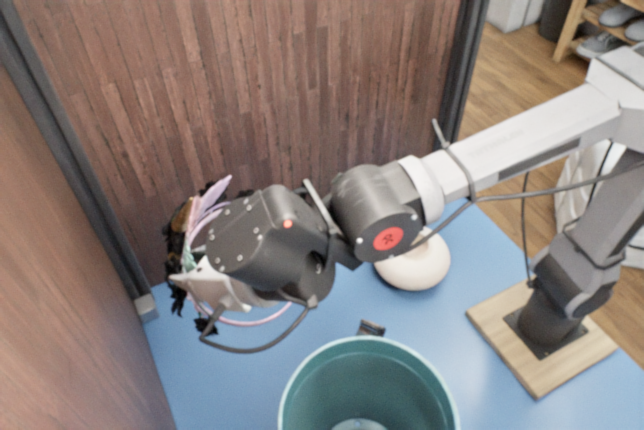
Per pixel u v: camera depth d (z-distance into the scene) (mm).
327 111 744
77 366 299
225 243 364
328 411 636
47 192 431
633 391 688
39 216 362
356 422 667
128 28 531
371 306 784
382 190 377
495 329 737
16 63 475
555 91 2401
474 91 2414
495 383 699
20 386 201
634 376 702
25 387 206
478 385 698
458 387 696
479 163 386
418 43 740
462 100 831
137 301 767
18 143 392
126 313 634
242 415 676
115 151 620
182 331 762
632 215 522
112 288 598
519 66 2549
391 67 746
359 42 688
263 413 678
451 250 854
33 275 284
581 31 2765
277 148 745
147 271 786
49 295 301
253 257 344
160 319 776
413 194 374
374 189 378
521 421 664
